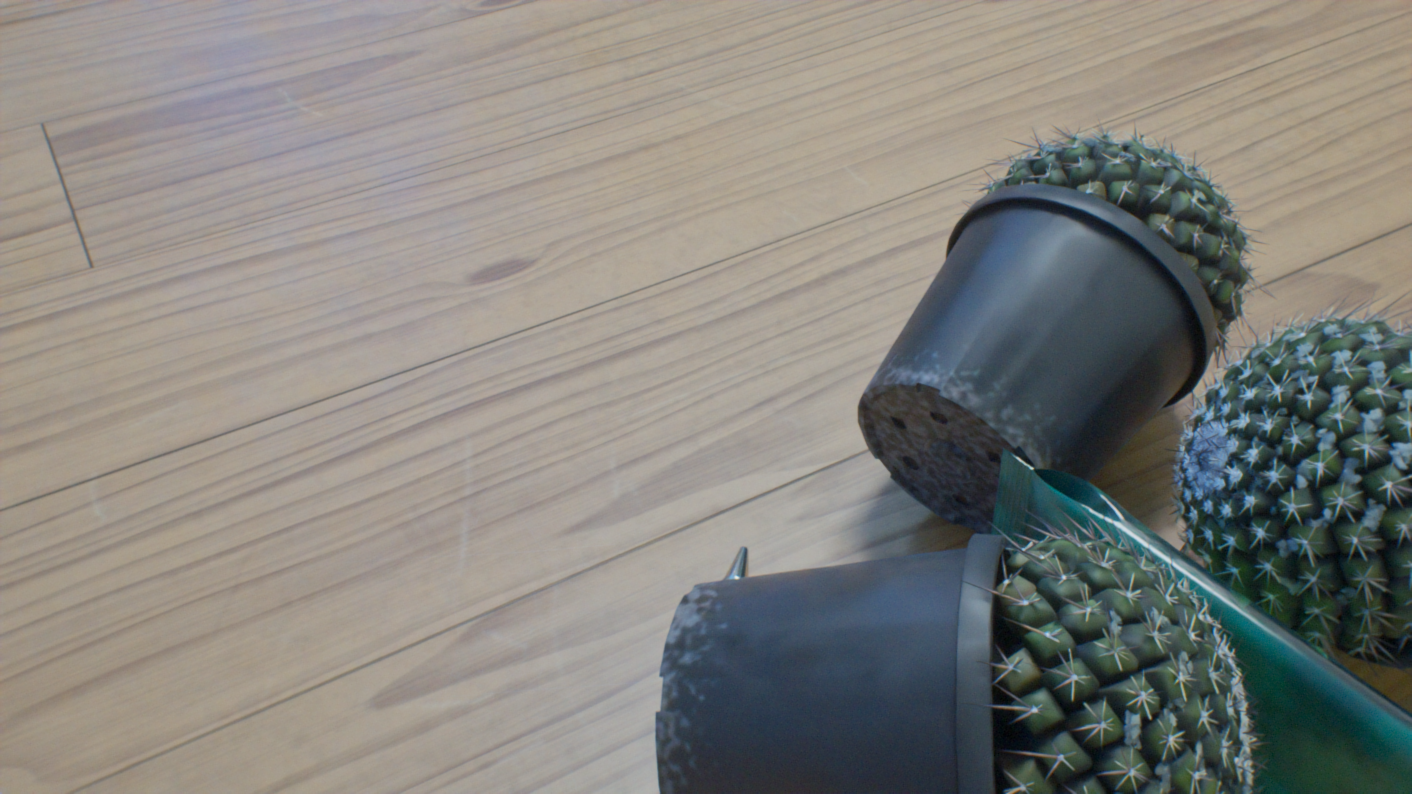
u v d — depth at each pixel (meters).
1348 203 0.603
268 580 0.463
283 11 0.751
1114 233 0.435
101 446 0.511
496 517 0.481
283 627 0.449
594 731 0.417
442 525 0.479
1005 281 0.433
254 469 0.501
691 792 0.342
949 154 0.640
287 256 0.593
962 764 0.307
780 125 0.662
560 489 0.490
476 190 0.627
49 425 0.520
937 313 0.440
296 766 0.412
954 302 0.438
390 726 0.420
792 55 0.709
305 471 0.500
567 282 0.577
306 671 0.436
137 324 0.562
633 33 0.729
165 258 0.594
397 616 0.451
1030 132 0.651
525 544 0.471
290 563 0.468
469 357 0.543
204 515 0.485
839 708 0.325
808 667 0.332
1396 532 0.357
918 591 0.336
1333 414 0.366
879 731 0.319
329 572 0.465
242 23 0.742
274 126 0.668
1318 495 0.366
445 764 0.410
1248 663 0.362
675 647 0.351
